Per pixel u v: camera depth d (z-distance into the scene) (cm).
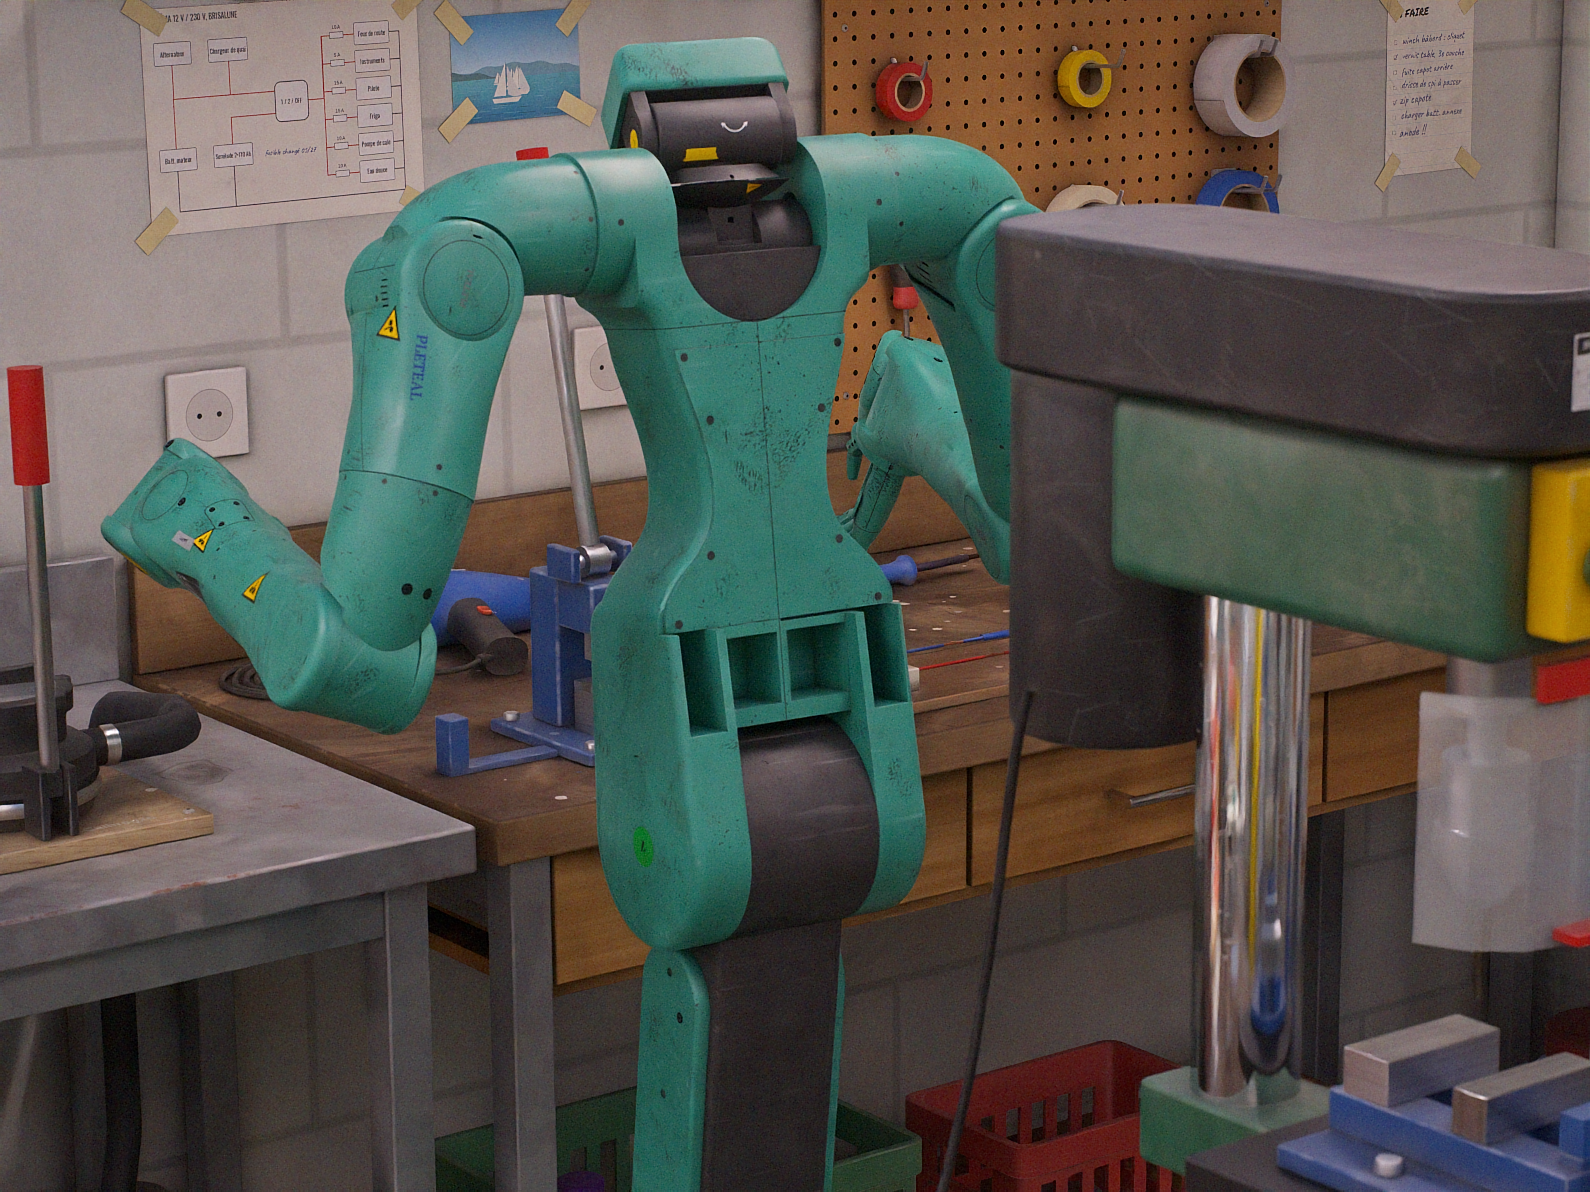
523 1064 309.7
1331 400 171.1
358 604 246.6
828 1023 275.6
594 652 269.5
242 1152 367.8
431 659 249.8
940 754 327.7
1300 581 176.6
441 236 249.4
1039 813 340.3
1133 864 435.6
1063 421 189.8
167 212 344.9
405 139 359.0
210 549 266.3
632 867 268.5
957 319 277.6
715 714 262.7
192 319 348.5
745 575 263.7
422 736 326.9
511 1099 310.6
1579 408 165.0
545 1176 313.1
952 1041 423.0
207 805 305.5
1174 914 441.2
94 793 296.8
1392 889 463.7
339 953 370.7
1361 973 462.9
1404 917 466.0
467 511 249.7
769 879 263.7
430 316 248.9
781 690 265.9
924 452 308.3
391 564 246.2
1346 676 357.5
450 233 249.7
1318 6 429.8
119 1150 334.0
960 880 335.8
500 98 364.7
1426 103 443.2
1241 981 189.6
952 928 420.0
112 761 302.5
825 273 265.5
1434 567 169.3
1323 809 366.0
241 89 347.4
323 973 369.9
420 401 247.1
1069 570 191.3
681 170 263.2
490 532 370.8
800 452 265.4
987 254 274.1
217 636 354.0
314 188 353.9
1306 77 430.6
